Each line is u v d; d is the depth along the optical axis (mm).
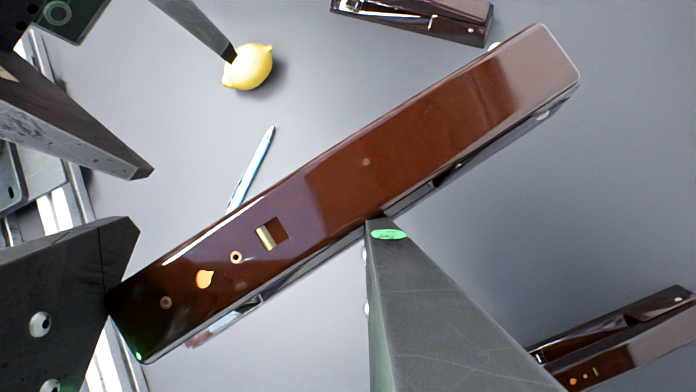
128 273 480
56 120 123
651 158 395
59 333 96
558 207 405
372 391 90
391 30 459
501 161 420
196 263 113
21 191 455
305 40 476
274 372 435
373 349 82
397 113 119
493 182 419
